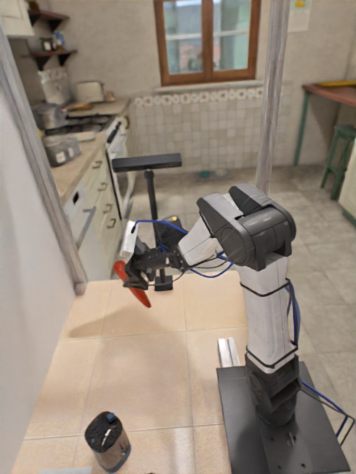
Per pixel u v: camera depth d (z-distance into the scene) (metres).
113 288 0.932
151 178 0.717
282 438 0.509
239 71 2.966
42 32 2.429
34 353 0.651
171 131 3.248
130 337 0.772
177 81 2.998
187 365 0.695
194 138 3.300
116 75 2.928
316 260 2.037
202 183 3.253
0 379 0.529
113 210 2.067
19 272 0.617
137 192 3.166
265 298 0.416
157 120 3.177
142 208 2.850
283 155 3.458
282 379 0.477
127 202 2.508
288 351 0.470
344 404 1.245
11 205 0.607
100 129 2.000
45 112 1.830
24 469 0.542
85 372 0.697
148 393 0.645
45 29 2.494
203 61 2.905
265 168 0.746
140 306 0.861
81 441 0.575
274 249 0.403
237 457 0.498
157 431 0.581
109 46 2.790
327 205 2.665
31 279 0.663
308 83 3.033
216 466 0.527
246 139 3.328
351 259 2.022
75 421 0.606
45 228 0.751
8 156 0.611
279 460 0.483
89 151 1.543
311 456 0.493
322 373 1.364
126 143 2.840
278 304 0.430
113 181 2.091
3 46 0.572
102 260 1.660
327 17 2.725
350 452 1.103
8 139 0.616
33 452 0.564
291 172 3.348
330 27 2.769
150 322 0.809
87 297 0.906
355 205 2.233
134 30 2.727
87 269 1.397
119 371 0.693
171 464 0.534
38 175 0.722
